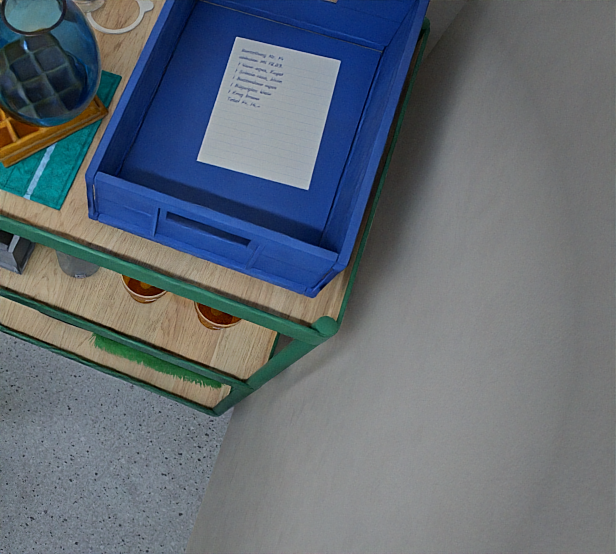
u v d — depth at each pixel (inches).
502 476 14.27
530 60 21.76
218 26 33.29
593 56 17.49
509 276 17.45
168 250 29.86
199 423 61.10
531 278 16.27
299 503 28.63
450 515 15.79
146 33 34.00
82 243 30.21
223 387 56.19
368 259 32.93
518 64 22.71
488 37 27.27
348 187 27.77
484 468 15.09
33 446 61.23
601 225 14.18
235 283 29.16
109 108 32.59
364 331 28.82
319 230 29.26
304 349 29.74
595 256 13.97
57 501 59.46
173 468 59.87
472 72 27.62
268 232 24.81
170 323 43.53
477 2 31.06
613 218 13.85
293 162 30.43
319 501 26.01
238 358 42.49
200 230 27.42
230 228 25.19
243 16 33.42
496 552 13.45
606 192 14.47
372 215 28.83
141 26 34.16
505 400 15.31
